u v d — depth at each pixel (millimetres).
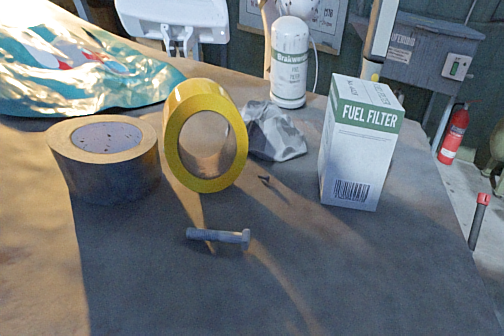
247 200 427
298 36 599
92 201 363
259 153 505
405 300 350
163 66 659
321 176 465
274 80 659
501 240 2117
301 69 641
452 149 2753
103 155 351
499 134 2441
